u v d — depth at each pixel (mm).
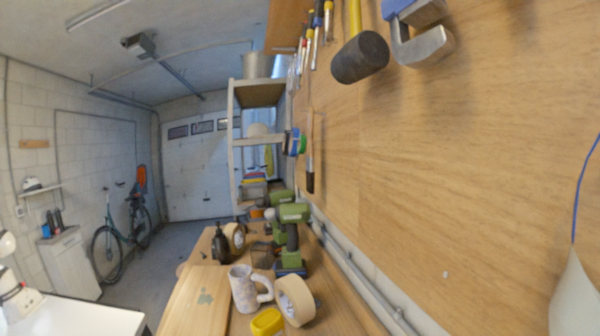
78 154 854
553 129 64
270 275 705
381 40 210
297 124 956
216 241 700
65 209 641
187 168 3542
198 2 894
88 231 1025
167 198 3437
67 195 682
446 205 197
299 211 642
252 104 1923
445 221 200
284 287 456
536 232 86
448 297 188
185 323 375
